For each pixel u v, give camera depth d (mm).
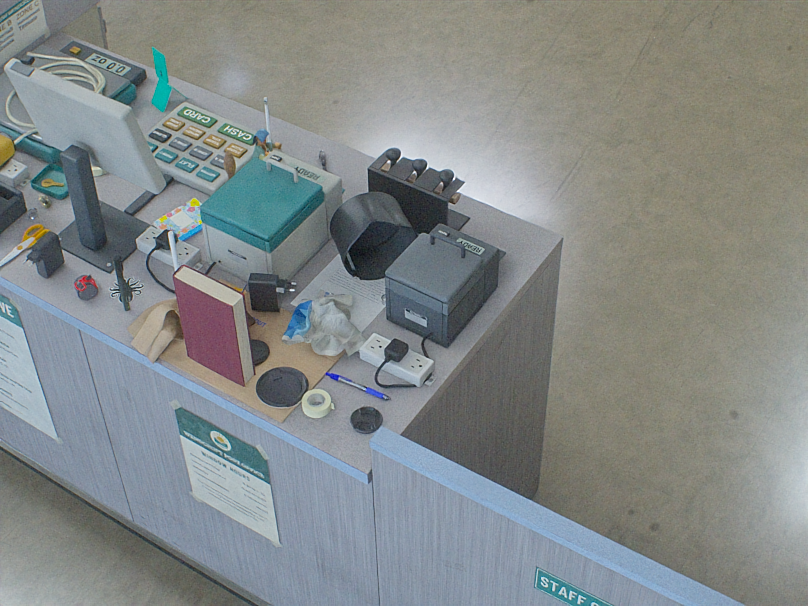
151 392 2769
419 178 2812
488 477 3093
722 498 3491
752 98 4685
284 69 4803
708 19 5031
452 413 2706
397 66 4809
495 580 2440
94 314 2719
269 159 2751
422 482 2363
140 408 2848
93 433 3079
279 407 2535
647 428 3658
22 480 3538
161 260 2822
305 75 4776
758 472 3548
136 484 3123
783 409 3699
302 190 2728
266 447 2633
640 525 3437
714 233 4197
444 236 2624
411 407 2548
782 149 4488
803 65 4831
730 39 4939
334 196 2798
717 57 4856
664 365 3816
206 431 2732
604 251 4141
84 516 3459
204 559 3177
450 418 2708
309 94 4698
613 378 3784
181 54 4880
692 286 4035
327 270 2803
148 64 4840
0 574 3327
